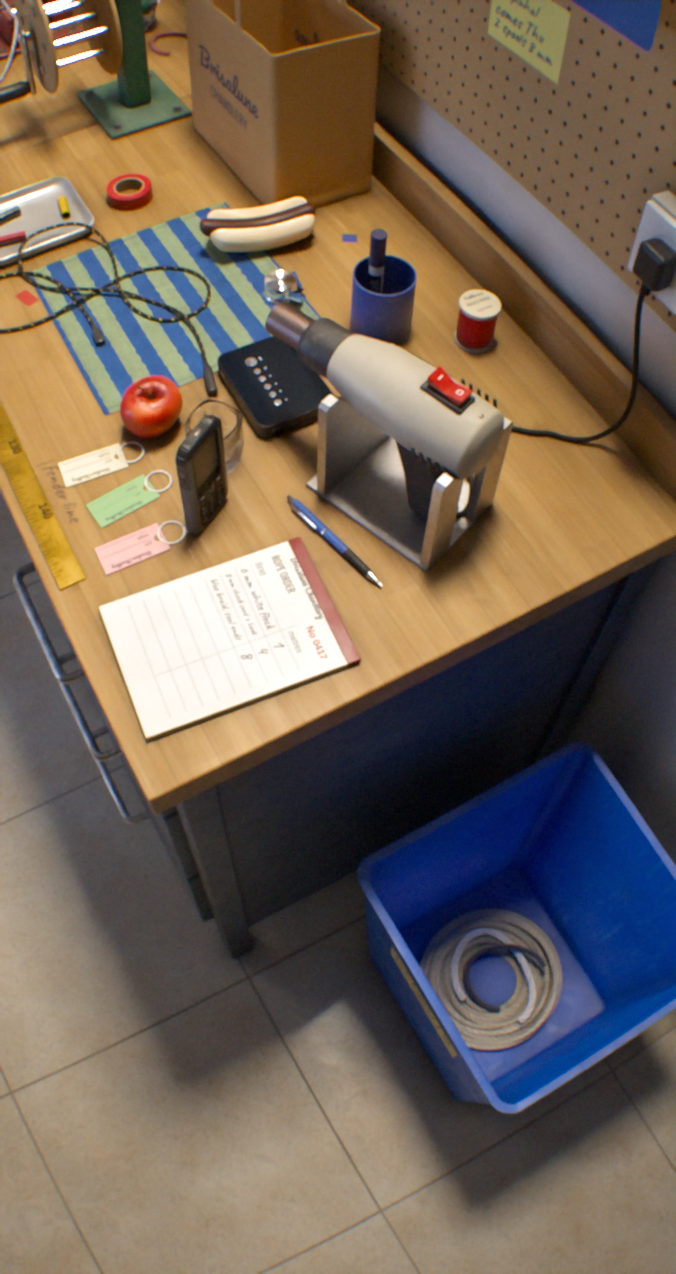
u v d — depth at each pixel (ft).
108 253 4.051
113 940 5.480
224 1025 5.258
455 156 3.867
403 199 4.202
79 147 4.467
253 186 4.211
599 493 3.457
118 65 4.163
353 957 5.459
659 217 2.762
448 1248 4.653
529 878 5.611
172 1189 4.801
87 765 6.003
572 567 3.301
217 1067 5.142
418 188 4.047
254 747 2.973
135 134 4.516
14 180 4.341
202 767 2.938
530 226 3.649
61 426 3.576
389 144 4.107
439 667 3.204
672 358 3.266
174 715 2.991
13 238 4.053
